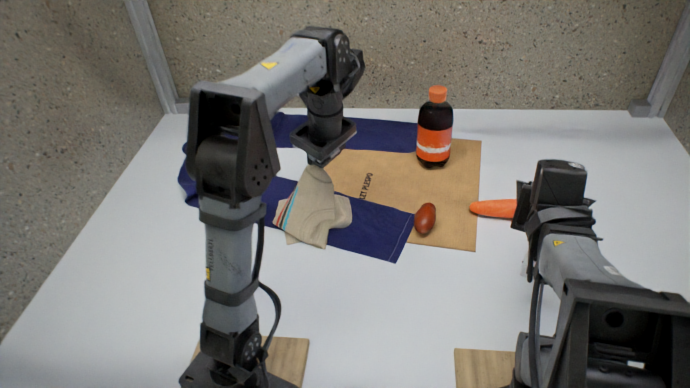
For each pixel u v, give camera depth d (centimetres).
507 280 87.8
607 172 108.8
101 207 110.1
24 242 88.8
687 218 96.6
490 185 107.8
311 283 90.0
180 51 129.9
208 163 54.5
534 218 61.7
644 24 112.0
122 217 107.1
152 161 122.6
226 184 54.6
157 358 79.9
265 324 83.7
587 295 35.3
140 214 107.5
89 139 106.6
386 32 120.2
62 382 77.6
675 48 111.8
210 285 61.6
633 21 111.8
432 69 125.6
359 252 94.8
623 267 88.4
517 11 113.2
